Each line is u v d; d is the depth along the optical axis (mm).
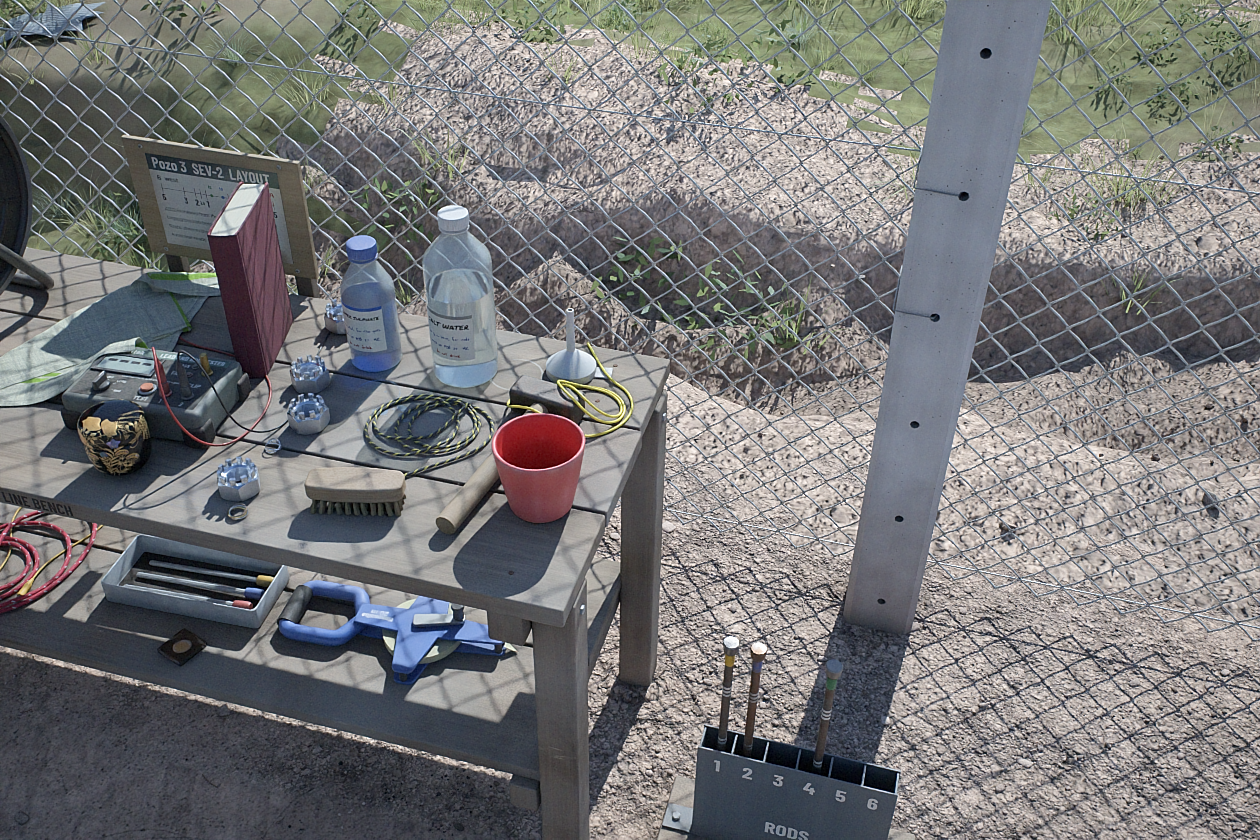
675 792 1832
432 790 1870
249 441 1561
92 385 1545
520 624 1381
